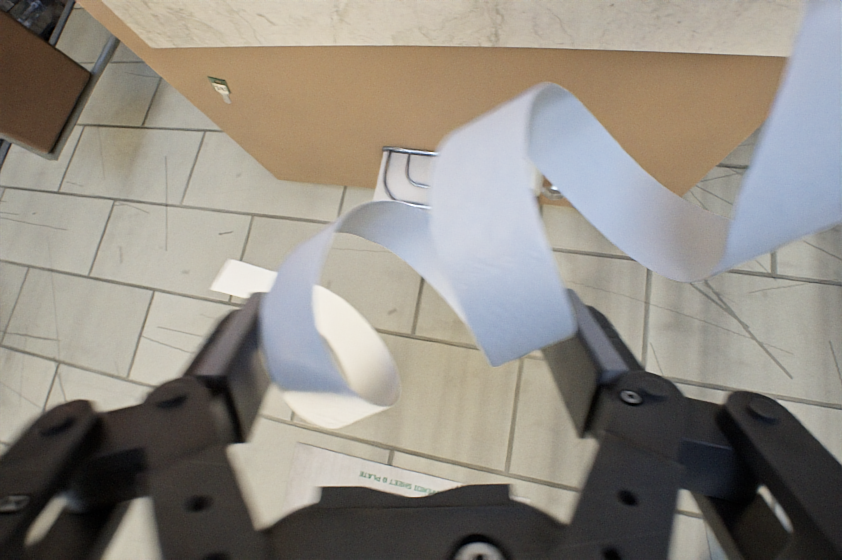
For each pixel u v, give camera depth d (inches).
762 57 13.45
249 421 3.72
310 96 20.94
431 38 15.43
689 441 2.87
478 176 3.02
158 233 36.33
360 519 2.24
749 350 25.41
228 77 20.45
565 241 29.36
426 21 14.66
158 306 34.43
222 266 34.18
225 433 3.36
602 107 17.66
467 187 3.04
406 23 14.92
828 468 2.42
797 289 25.72
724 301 26.39
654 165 21.34
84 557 2.66
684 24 12.73
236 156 36.77
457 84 18.00
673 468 2.25
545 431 26.53
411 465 27.55
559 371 4.22
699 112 16.72
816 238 26.23
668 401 2.94
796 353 24.86
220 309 33.21
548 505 25.42
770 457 2.50
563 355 4.11
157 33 17.76
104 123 41.21
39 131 29.44
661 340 26.55
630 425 2.76
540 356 27.75
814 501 2.24
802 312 25.35
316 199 34.05
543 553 2.07
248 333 3.77
